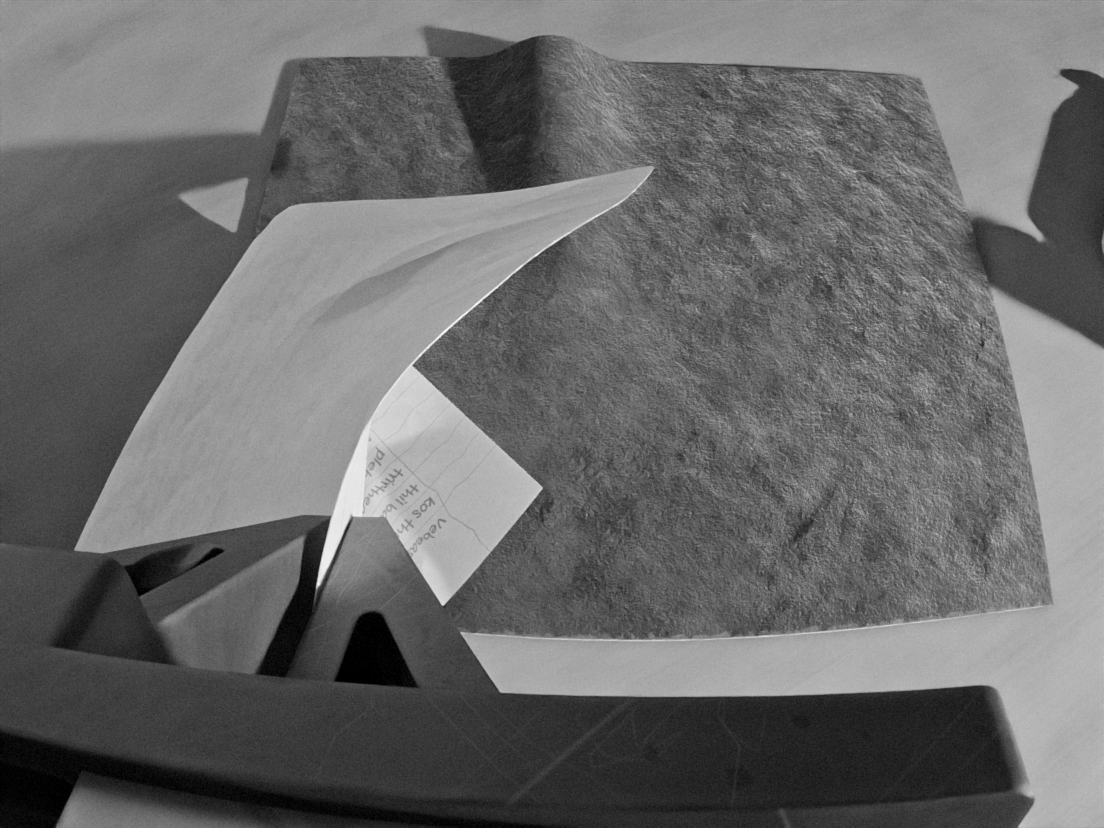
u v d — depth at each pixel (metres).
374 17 0.364
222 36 0.362
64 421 0.288
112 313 0.305
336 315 0.221
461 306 0.132
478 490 0.266
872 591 0.266
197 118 0.342
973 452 0.285
